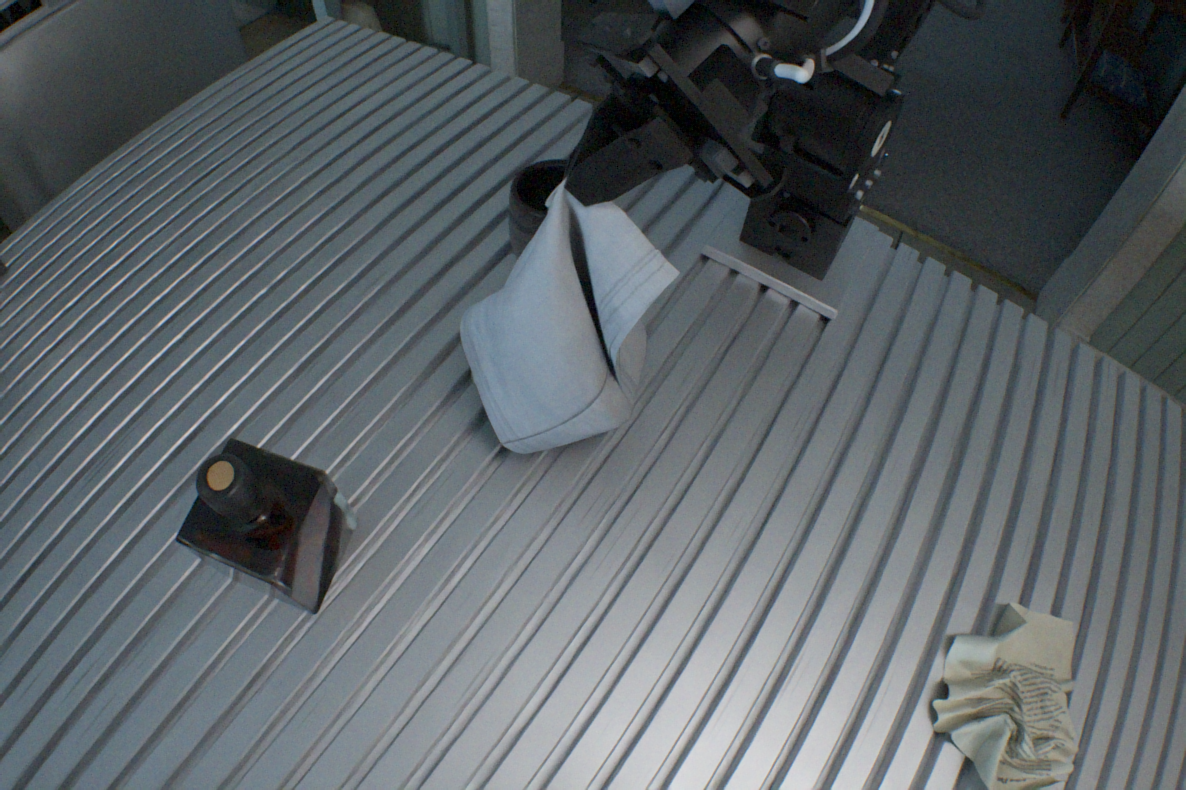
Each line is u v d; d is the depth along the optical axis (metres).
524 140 0.690
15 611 0.370
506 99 0.721
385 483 0.449
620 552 0.425
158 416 0.472
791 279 0.549
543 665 0.382
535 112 0.701
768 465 0.463
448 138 0.672
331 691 0.366
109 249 0.582
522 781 0.341
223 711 0.352
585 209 0.313
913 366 0.531
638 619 0.399
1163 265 1.202
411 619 0.396
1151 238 1.179
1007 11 3.090
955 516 0.439
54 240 0.591
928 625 0.393
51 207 0.622
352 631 0.397
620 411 0.399
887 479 0.457
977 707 0.347
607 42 0.259
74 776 0.317
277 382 0.494
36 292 0.548
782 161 0.492
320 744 0.356
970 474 0.458
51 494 0.427
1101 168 2.213
